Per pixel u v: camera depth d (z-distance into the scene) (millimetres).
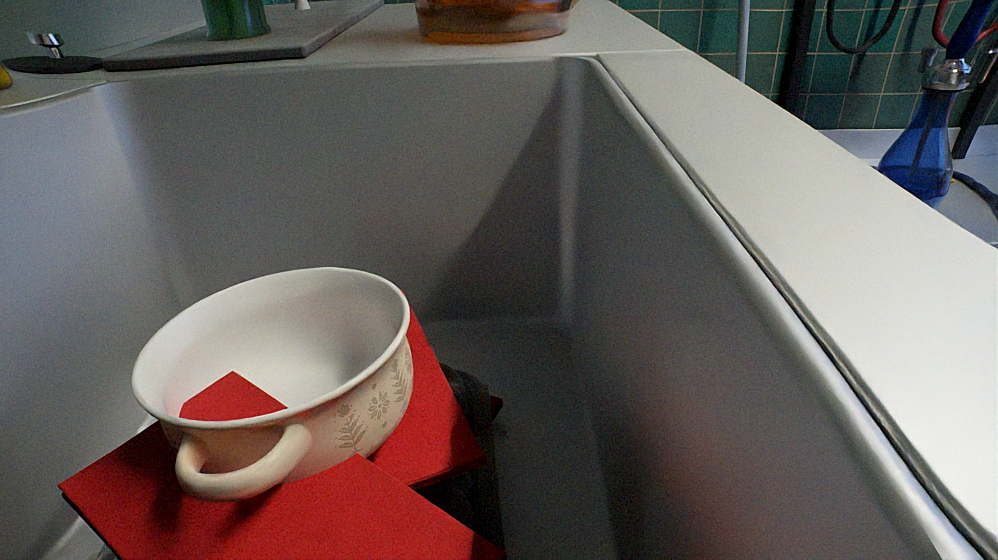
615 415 361
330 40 564
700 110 315
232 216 519
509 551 371
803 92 1440
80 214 413
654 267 256
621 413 342
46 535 374
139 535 249
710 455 192
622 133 317
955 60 1074
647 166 264
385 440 303
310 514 255
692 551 214
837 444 117
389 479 269
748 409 161
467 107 475
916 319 147
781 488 141
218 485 228
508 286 566
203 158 490
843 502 114
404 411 312
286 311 364
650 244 262
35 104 387
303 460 266
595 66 421
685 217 211
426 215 524
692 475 212
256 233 529
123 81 451
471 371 522
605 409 398
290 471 248
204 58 485
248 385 324
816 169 237
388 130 483
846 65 1405
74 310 402
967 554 92
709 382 191
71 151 407
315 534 247
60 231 393
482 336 567
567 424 463
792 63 1376
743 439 165
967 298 154
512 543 376
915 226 191
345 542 244
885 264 171
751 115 305
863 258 174
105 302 436
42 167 382
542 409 478
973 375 128
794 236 187
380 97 469
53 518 378
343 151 492
